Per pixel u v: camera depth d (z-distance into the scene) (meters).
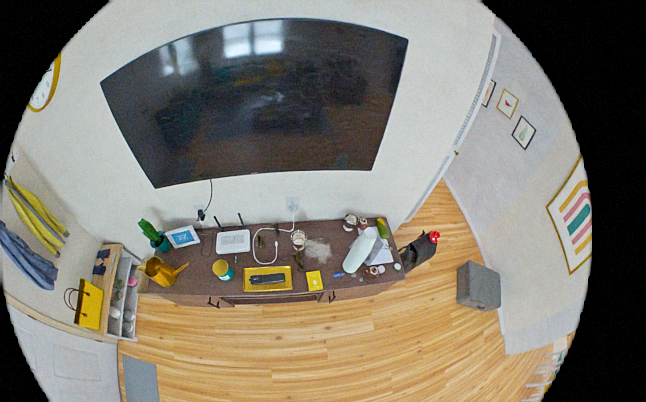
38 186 0.374
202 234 1.090
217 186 0.851
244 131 0.560
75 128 0.342
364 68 0.387
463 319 1.248
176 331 1.252
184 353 1.164
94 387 0.543
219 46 0.305
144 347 1.132
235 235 1.047
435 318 1.295
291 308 1.399
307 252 1.036
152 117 0.434
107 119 0.406
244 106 0.483
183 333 1.250
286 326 1.327
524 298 0.844
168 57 0.286
